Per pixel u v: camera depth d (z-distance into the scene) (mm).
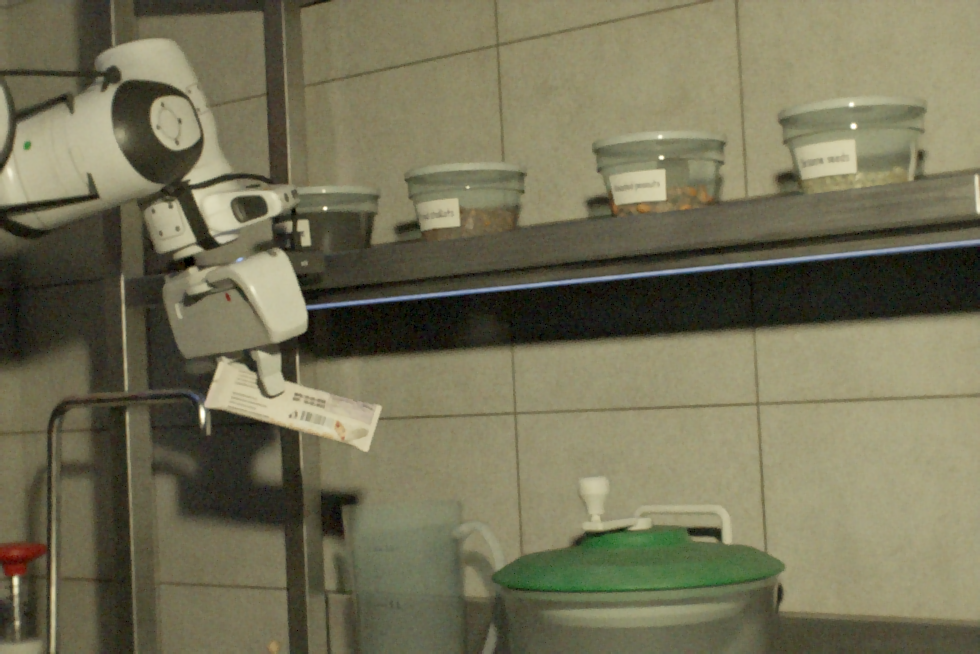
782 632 1627
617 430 1774
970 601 1532
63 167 1385
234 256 2139
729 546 1544
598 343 1789
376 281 1590
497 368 1874
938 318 1553
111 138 1367
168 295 1569
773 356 1659
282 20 2012
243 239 2129
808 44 1638
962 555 1537
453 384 1913
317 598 1993
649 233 1387
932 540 1555
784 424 1651
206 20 2174
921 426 1563
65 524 2348
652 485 1746
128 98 1377
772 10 1663
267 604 2098
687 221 1364
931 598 1556
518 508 1854
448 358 1918
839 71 1617
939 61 1554
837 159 1329
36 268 2392
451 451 1915
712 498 1701
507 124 1867
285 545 2079
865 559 1597
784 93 1654
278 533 2087
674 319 1731
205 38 2175
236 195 1468
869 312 1596
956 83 1544
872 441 1593
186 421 2193
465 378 1902
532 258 1461
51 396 2369
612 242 1410
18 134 1405
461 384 1906
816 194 1293
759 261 1369
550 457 1828
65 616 2347
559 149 1823
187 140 1418
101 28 1827
